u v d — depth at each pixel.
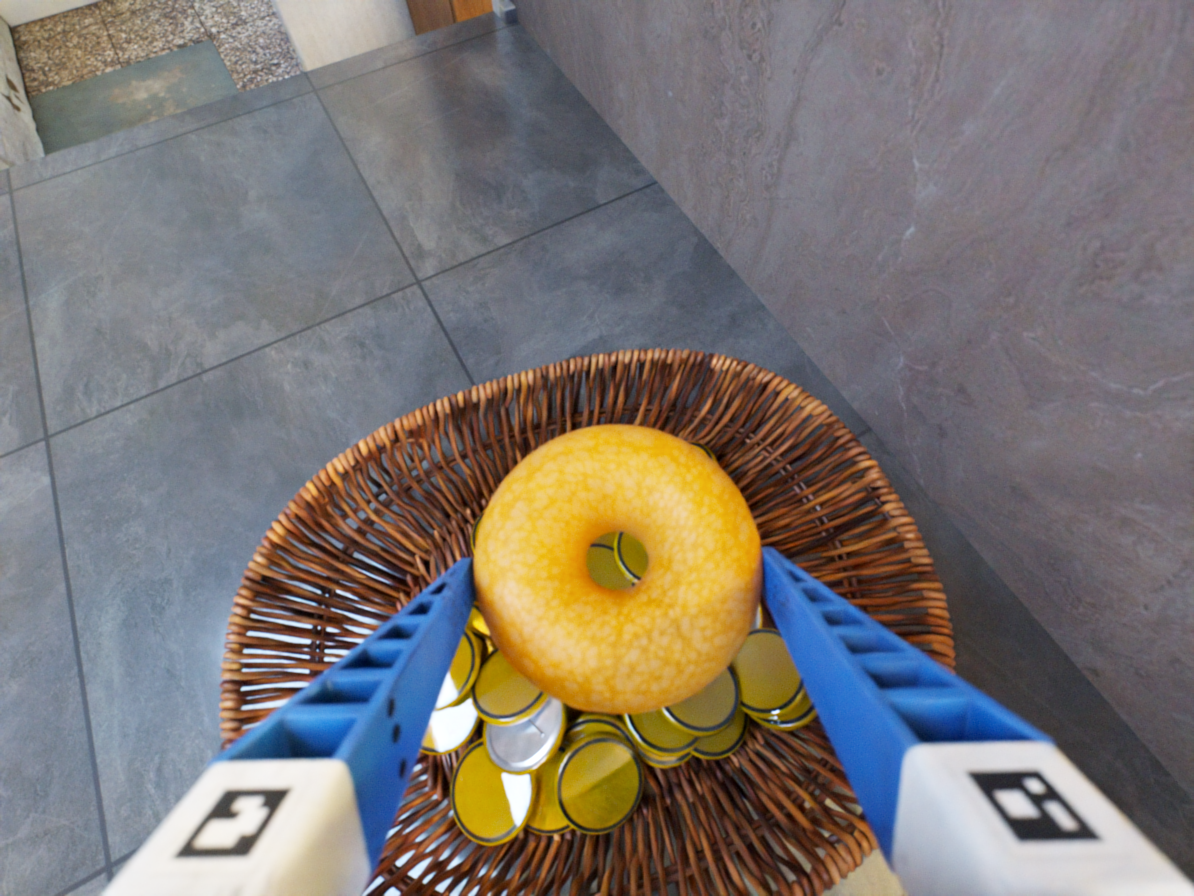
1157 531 0.298
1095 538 0.332
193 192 0.602
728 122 0.454
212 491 0.454
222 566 0.428
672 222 0.575
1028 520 0.370
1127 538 0.315
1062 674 0.388
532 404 0.394
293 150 0.629
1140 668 0.346
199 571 0.426
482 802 0.328
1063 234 0.272
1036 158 0.268
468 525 0.426
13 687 0.393
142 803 0.362
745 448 0.408
